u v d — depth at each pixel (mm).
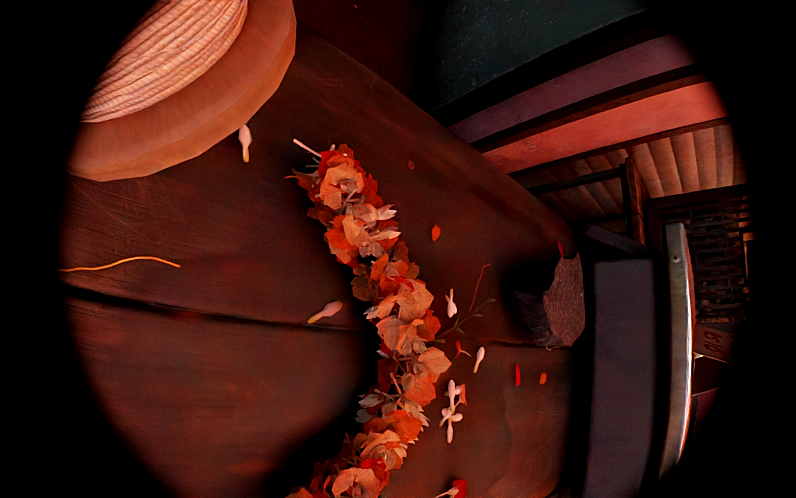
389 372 154
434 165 211
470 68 1054
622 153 1089
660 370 292
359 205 129
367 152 172
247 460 112
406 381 146
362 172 138
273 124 136
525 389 266
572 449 337
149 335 97
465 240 226
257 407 119
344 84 166
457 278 215
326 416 138
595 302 338
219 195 118
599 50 668
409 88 1283
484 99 907
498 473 228
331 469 125
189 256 109
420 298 149
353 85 170
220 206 118
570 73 748
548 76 781
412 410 141
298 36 148
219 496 102
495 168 268
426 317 162
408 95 1274
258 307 124
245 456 112
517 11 949
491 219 254
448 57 1172
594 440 296
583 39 702
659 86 574
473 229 235
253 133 129
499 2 1030
